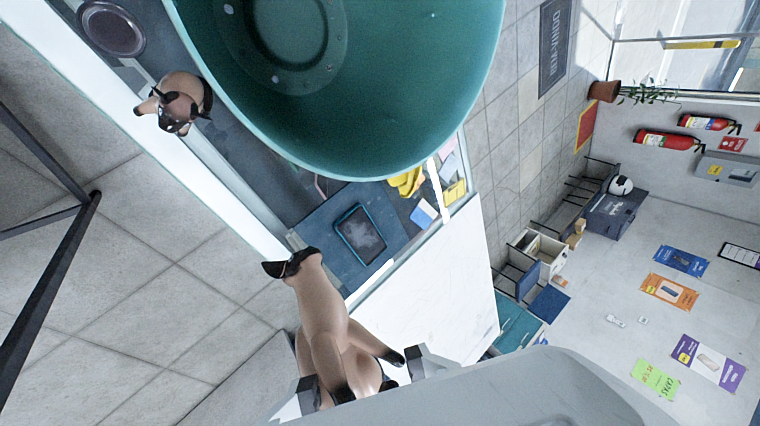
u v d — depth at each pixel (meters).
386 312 0.783
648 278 3.142
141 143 0.333
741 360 2.449
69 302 1.078
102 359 1.224
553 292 3.260
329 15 0.394
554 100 2.847
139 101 0.318
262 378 1.586
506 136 2.551
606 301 3.123
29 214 0.924
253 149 0.815
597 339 2.905
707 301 2.819
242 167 0.816
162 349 1.369
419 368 0.156
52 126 0.882
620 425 0.080
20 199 0.900
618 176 3.670
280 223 0.954
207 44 0.294
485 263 1.072
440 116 0.328
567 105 3.075
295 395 0.145
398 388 0.121
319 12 0.375
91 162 0.967
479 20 0.301
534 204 3.595
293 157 0.205
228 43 0.336
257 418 1.438
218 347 1.557
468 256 0.960
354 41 0.420
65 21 0.268
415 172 0.599
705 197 3.369
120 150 1.000
